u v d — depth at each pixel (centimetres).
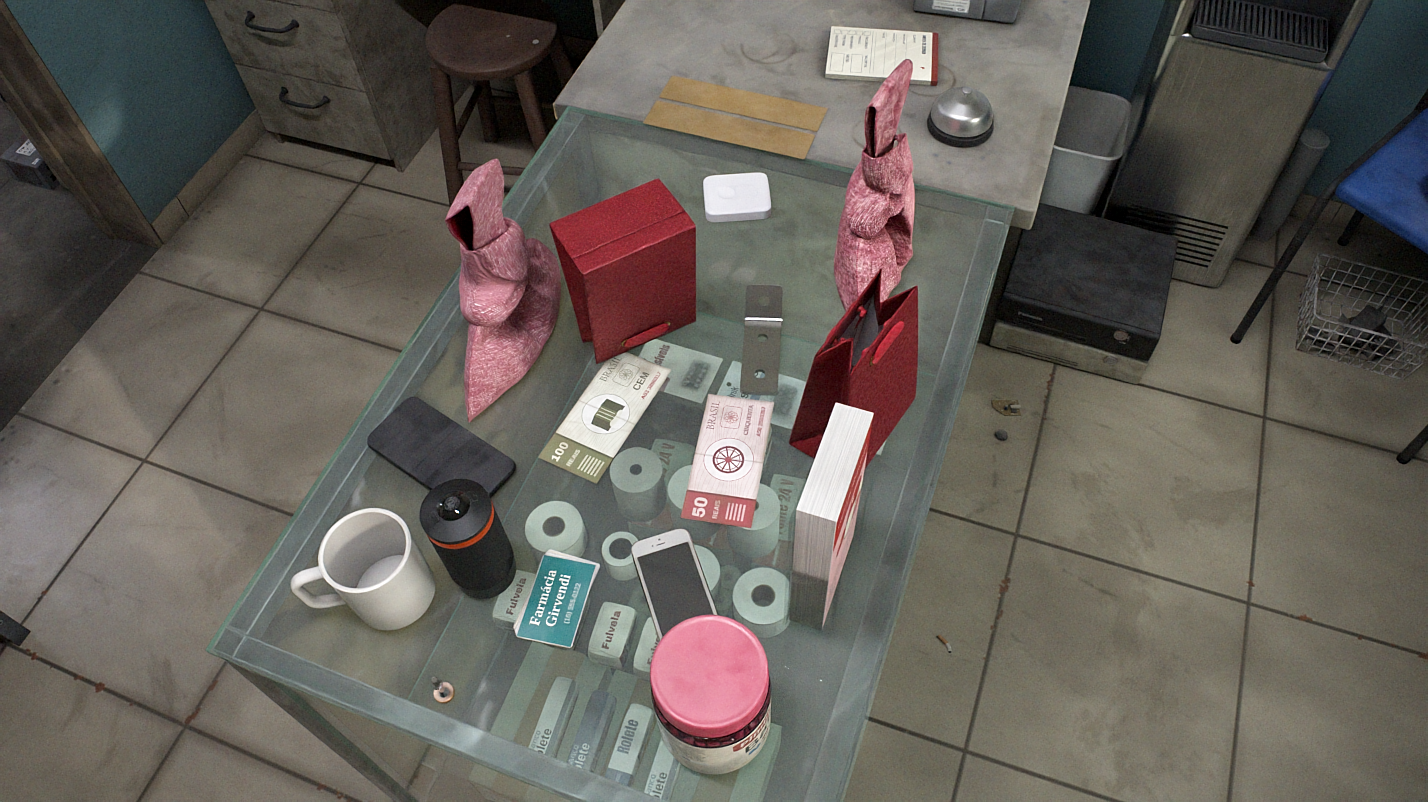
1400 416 214.4
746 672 77.8
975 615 193.0
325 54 238.7
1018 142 128.9
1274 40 182.1
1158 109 202.8
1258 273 238.5
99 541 208.5
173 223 257.6
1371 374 220.9
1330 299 233.3
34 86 216.1
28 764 182.2
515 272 101.5
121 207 245.7
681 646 79.2
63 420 226.6
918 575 198.1
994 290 238.2
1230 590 193.6
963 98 126.9
